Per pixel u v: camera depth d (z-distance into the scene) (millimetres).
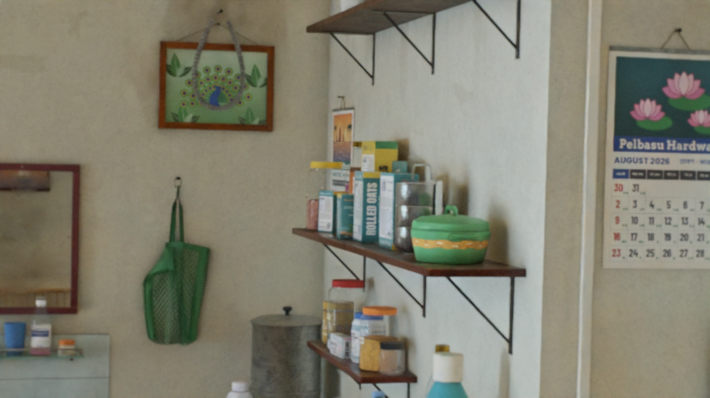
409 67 3704
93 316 4531
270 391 4384
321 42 4686
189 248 4580
